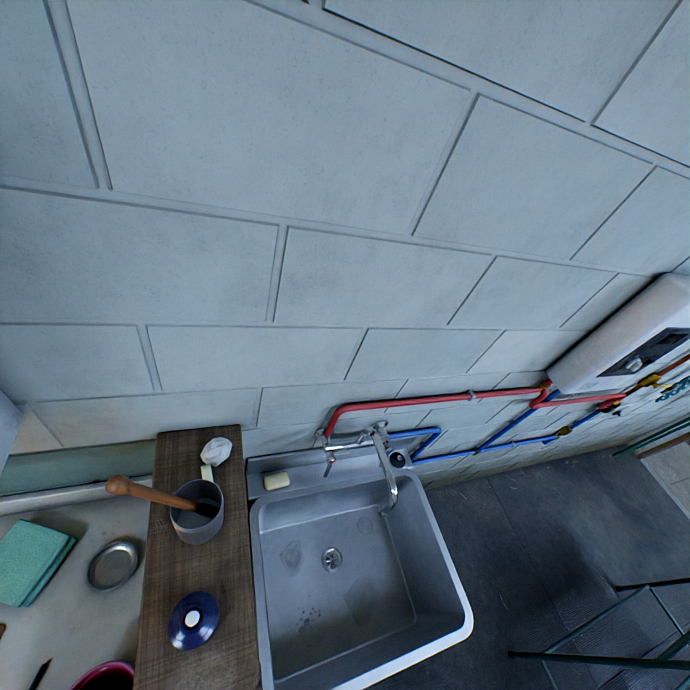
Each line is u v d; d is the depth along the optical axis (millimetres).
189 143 337
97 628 743
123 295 453
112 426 684
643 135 479
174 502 538
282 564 1208
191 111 317
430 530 1152
